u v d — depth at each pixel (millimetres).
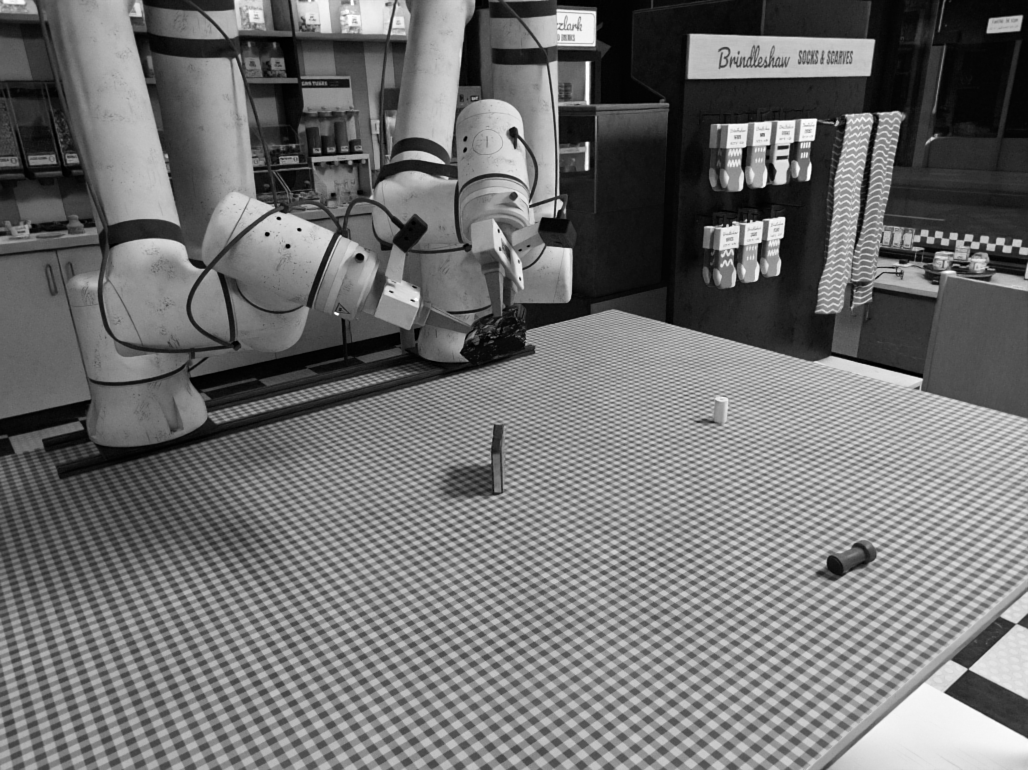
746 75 2447
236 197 929
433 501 1205
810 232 2922
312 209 4343
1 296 3542
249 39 4401
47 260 3613
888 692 805
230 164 1272
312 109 4685
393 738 762
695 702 797
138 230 976
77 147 961
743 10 2557
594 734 760
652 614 932
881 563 1022
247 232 913
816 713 780
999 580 983
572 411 1535
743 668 842
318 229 955
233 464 1346
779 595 962
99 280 957
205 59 1180
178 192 1292
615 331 2046
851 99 2853
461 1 1399
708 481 1246
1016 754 1552
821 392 1600
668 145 2930
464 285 1707
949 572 1000
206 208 1290
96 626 938
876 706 788
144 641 909
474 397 1619
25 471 1340
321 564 1049
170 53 1169
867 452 1332
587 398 1599
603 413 1521
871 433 1405
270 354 4397
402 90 1314
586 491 1224
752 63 2449
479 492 1229
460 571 1025
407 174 1227
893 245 4567
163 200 1009
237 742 762
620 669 844
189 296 910
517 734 762
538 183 1601
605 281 2831
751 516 1141
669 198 2986
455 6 1380
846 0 2760
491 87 5038
